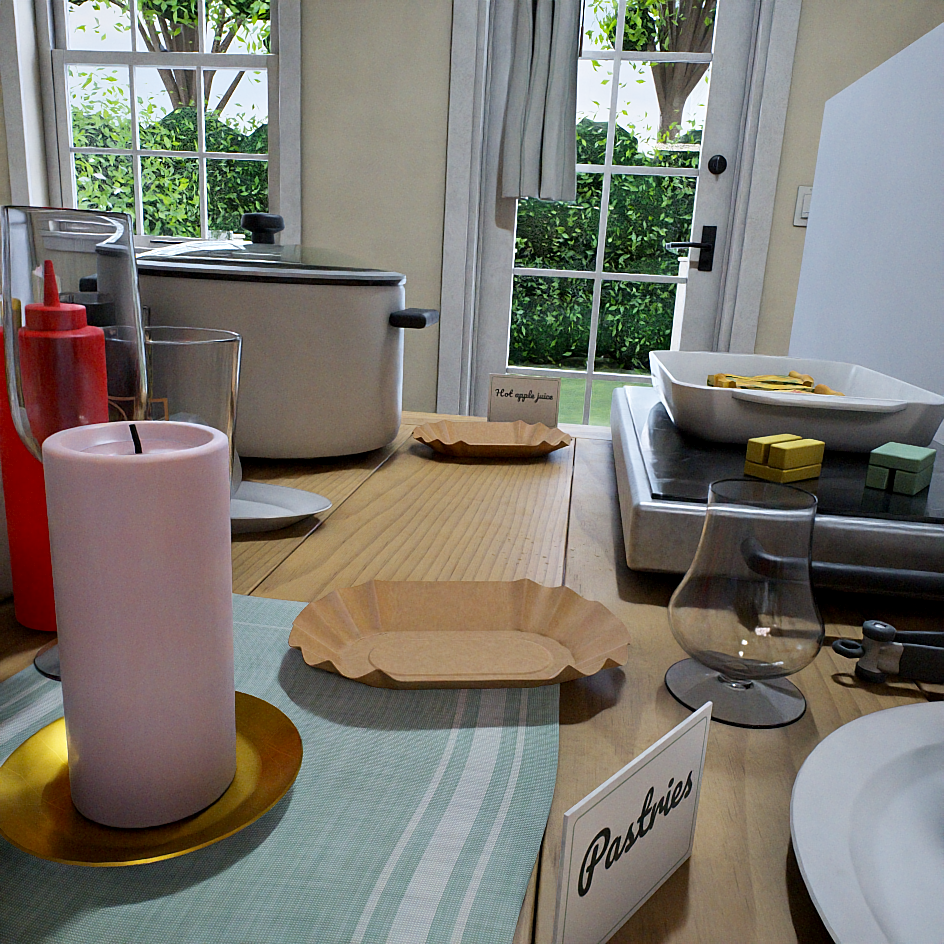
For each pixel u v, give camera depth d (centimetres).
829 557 51.1
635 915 26.9
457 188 258.6
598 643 43.5
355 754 34.5
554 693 40.0
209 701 29.3
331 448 77.7
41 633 43.6
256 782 31.7
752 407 65.8
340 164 263.6
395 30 251.6
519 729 36.8
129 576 26.5
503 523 65.6
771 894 28.1
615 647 42.7
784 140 243.9
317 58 256.8
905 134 115.3
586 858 23.4
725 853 30.0
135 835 28.6
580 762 34.9
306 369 74.6
